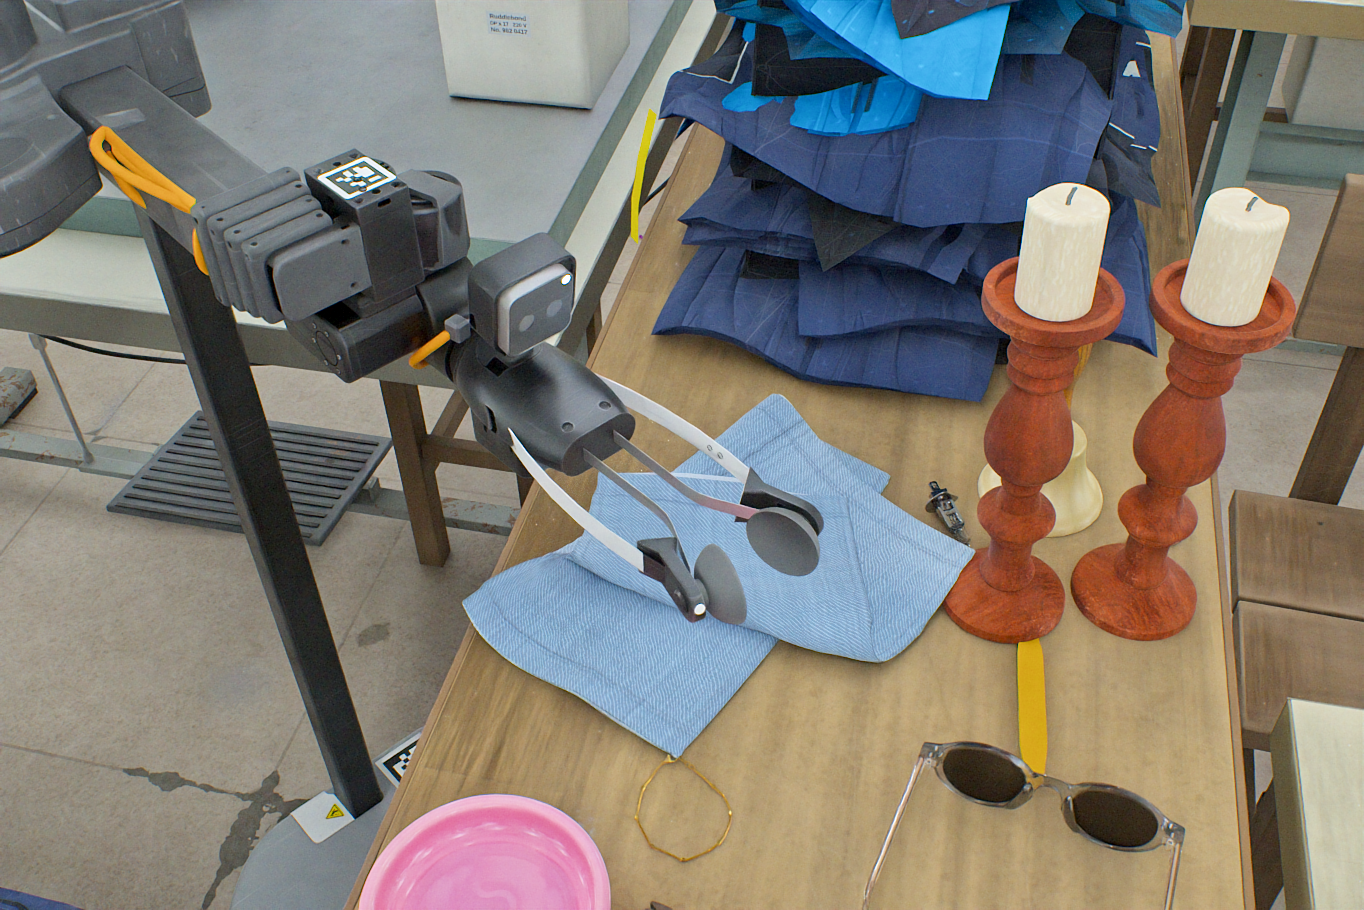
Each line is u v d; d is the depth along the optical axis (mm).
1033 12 824
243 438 1055
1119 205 965
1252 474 1993
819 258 919
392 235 690
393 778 1442
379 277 698
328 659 1254
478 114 1226
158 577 1882
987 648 809
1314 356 2196
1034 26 821
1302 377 2157
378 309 723
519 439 702
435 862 697
